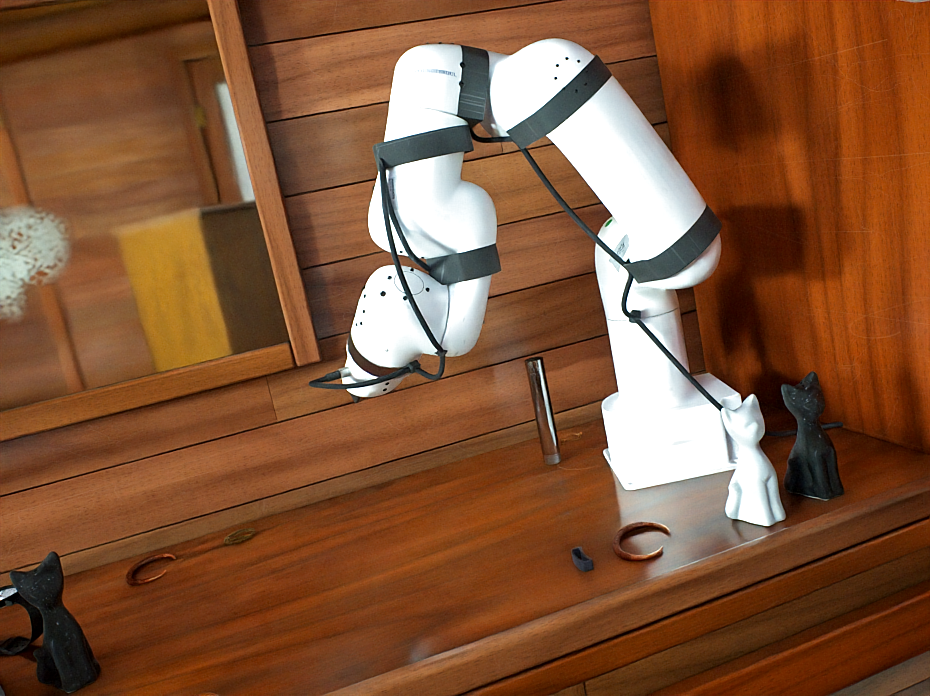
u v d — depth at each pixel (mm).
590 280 1087
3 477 907
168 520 965
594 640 581
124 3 878
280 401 987
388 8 971
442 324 769
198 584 834
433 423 1047
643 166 707
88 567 945
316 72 955
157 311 924
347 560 819
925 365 762
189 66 904
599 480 890
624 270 815
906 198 736
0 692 644
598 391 1109
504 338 1061
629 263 778
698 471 844
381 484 1025
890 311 789
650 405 856
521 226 1050
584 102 685
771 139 896
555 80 681
